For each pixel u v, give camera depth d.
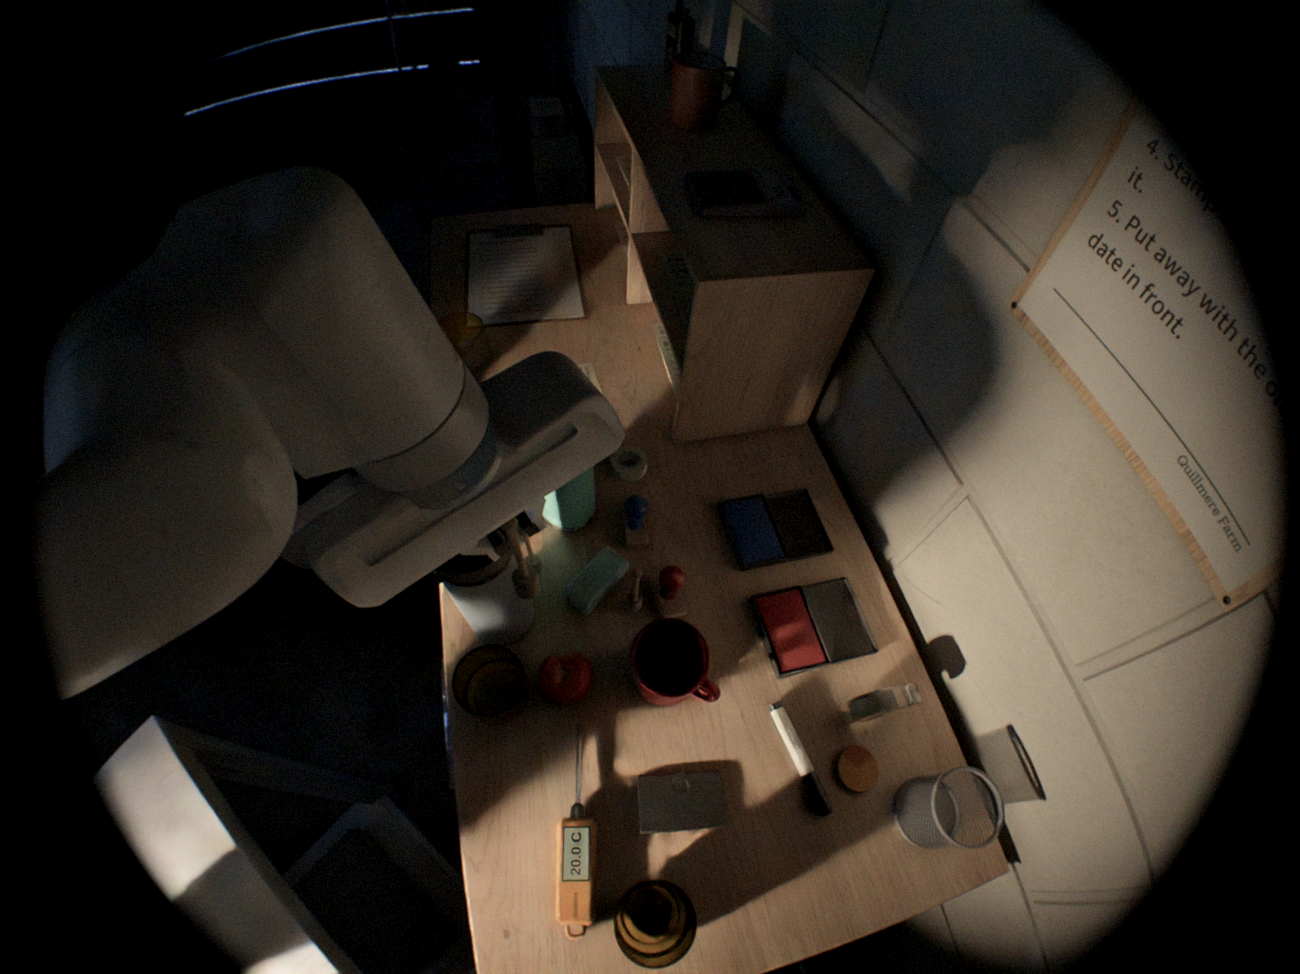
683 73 0.756
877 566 0.815
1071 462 0.466
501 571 0.514
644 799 0.590
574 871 0.535
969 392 0.578
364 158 3.047
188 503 0.134
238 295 0.158
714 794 0.597
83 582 0.119
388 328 0.201
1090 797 0.478
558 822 0.577
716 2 0.966
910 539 0.729
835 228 0.700
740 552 0.756
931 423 0.652
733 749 0.631
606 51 1.927
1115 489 0.426
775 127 0.873
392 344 0.205
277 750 1.374
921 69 0.533
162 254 0.159
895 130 0.603
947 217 0.559
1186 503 0.356
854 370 0.787
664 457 0.851
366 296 0.187
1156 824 0.398
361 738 1.416
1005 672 0.584
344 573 0.297
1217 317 0.307
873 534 0.813
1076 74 0.365
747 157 0.791
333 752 1.389
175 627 0.151
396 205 2.772
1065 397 0.461
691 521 0.793
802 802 0.604
